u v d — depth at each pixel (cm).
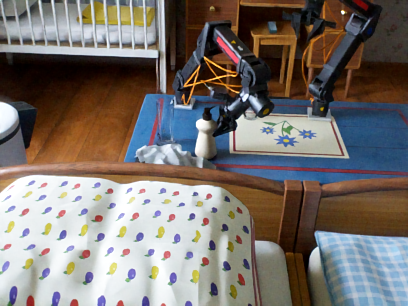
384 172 156.5
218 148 166.8
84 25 295.5
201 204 111.9
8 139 169.2
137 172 134.6
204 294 90.6
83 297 91.3
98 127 288.5
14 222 103.8
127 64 365.5
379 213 138.5
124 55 288.6
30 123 186.0
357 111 192.1
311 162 160.5
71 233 102.6
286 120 184.6
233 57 151.1
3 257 95.0
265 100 146.2
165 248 98.8
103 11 310.8
